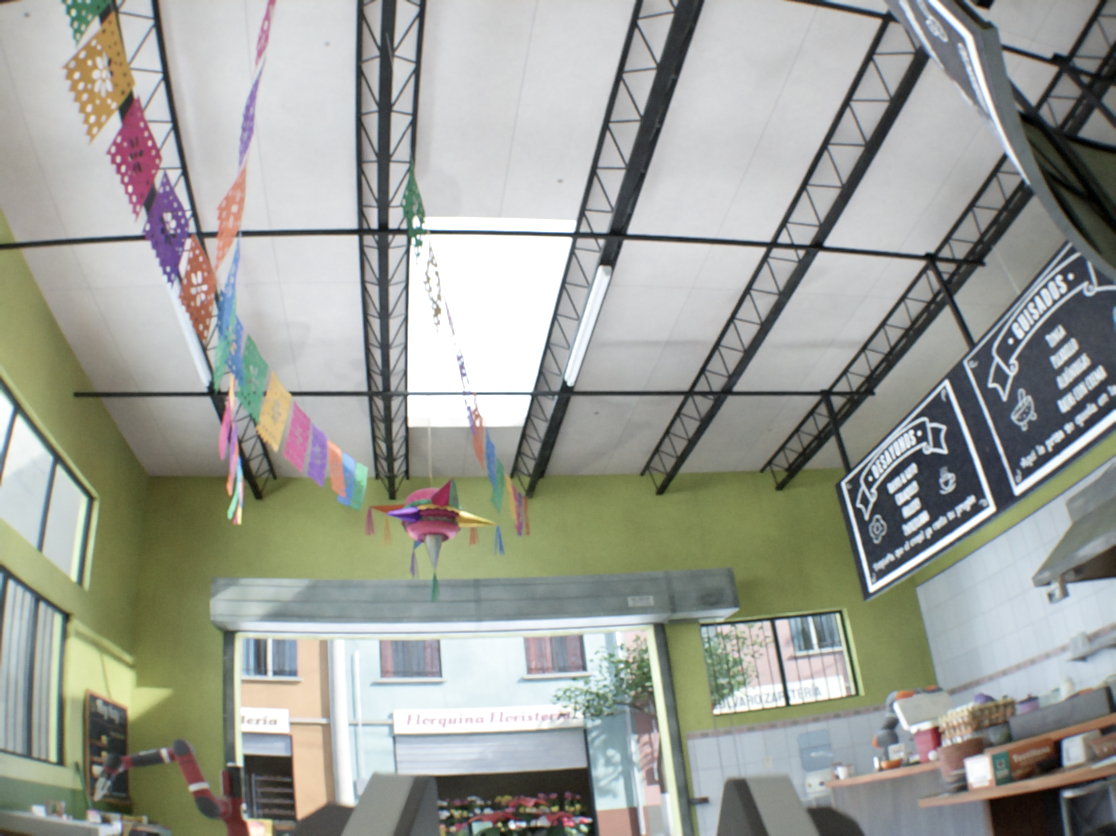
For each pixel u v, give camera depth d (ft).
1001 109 4.798
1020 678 18.402
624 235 14.094
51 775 12.939
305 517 22.863
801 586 23.656
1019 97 8.629
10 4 8.735
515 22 10.786
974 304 18.201
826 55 11.549
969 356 13.762
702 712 21.069
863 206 14.927
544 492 24.392
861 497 17.648
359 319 17.022
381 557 22.518
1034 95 12.131
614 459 24.112
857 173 13.013
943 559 22.719
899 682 22.119
